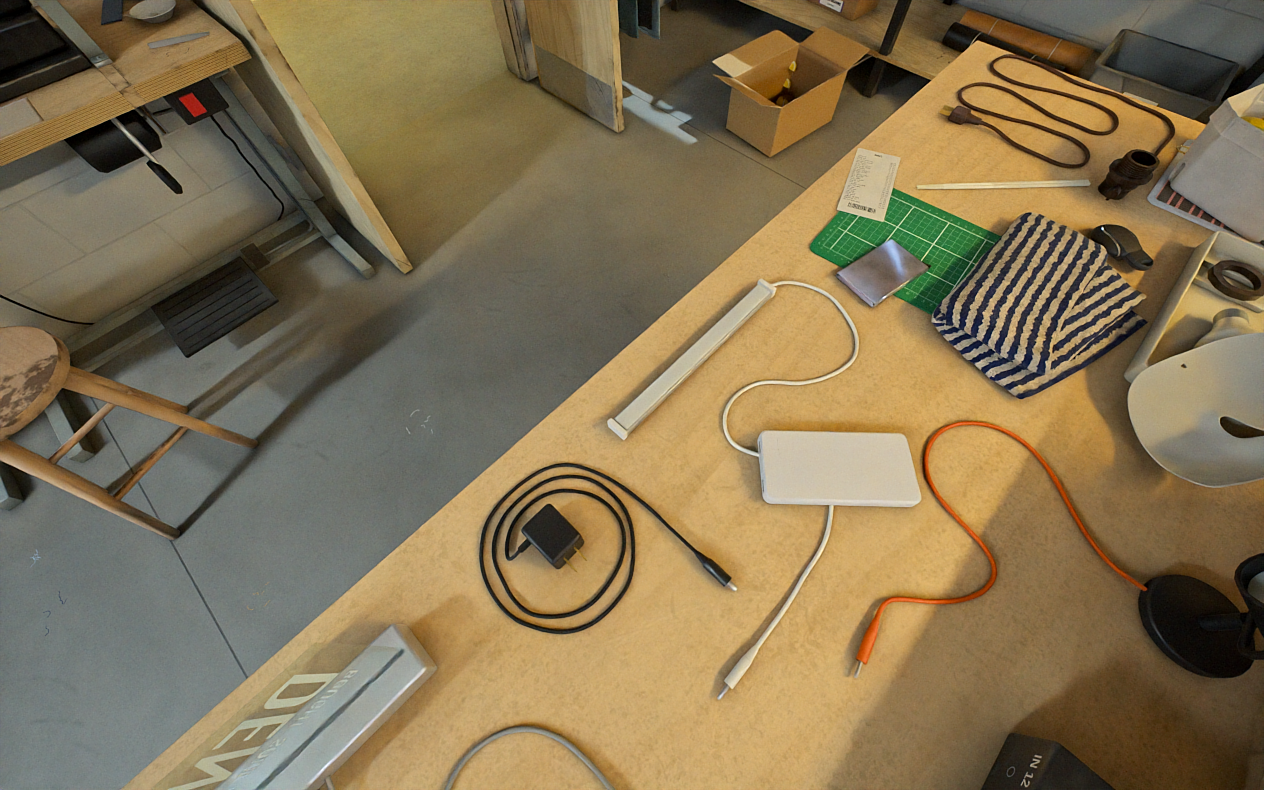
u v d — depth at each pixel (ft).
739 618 1.439
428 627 1.443
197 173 5.430
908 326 1.925
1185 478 1.470
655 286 5.677
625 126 7.127
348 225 6.257
